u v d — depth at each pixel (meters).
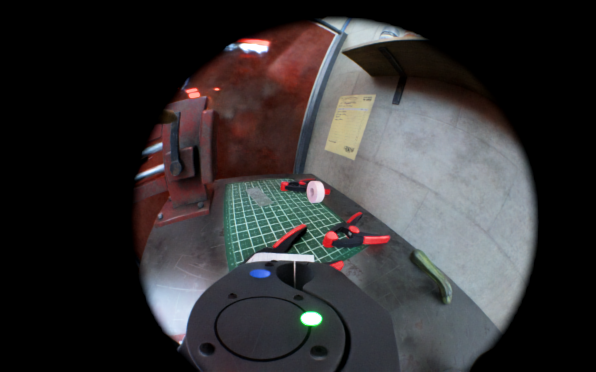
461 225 0.242
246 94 0.434
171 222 0.141
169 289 0.063
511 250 0.109
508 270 0.109
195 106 0.084
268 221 0.272
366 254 0.277
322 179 0.645
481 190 0.180
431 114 0.219
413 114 0.259
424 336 0.128
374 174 0.426
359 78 0.323
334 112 0.478
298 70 0.590
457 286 0.240
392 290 0.209
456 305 0.183
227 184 0.353
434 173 0.276
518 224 0.090
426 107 0.219
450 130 0.198
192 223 0.179
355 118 0.412
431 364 0.077
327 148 0.568
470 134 0.157
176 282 0.081
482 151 0.147
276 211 0.311
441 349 0.097
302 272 0.085
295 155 0.813
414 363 0.087
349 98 0.396
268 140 0.671
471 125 0.143
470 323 0.130
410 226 0.367
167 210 0.143
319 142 0.602
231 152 0.548
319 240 0.271
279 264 0.075
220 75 2.138
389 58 0.140
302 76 0.384
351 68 0.319
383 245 0.321
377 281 0.221
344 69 0.344
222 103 0.262
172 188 0.139
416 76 0.177
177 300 0.064
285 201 0.363
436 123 0.220
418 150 0.292
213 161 0.192
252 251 0.196
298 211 0.339
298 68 0.584
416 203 0.339
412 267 0.275
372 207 0.464
